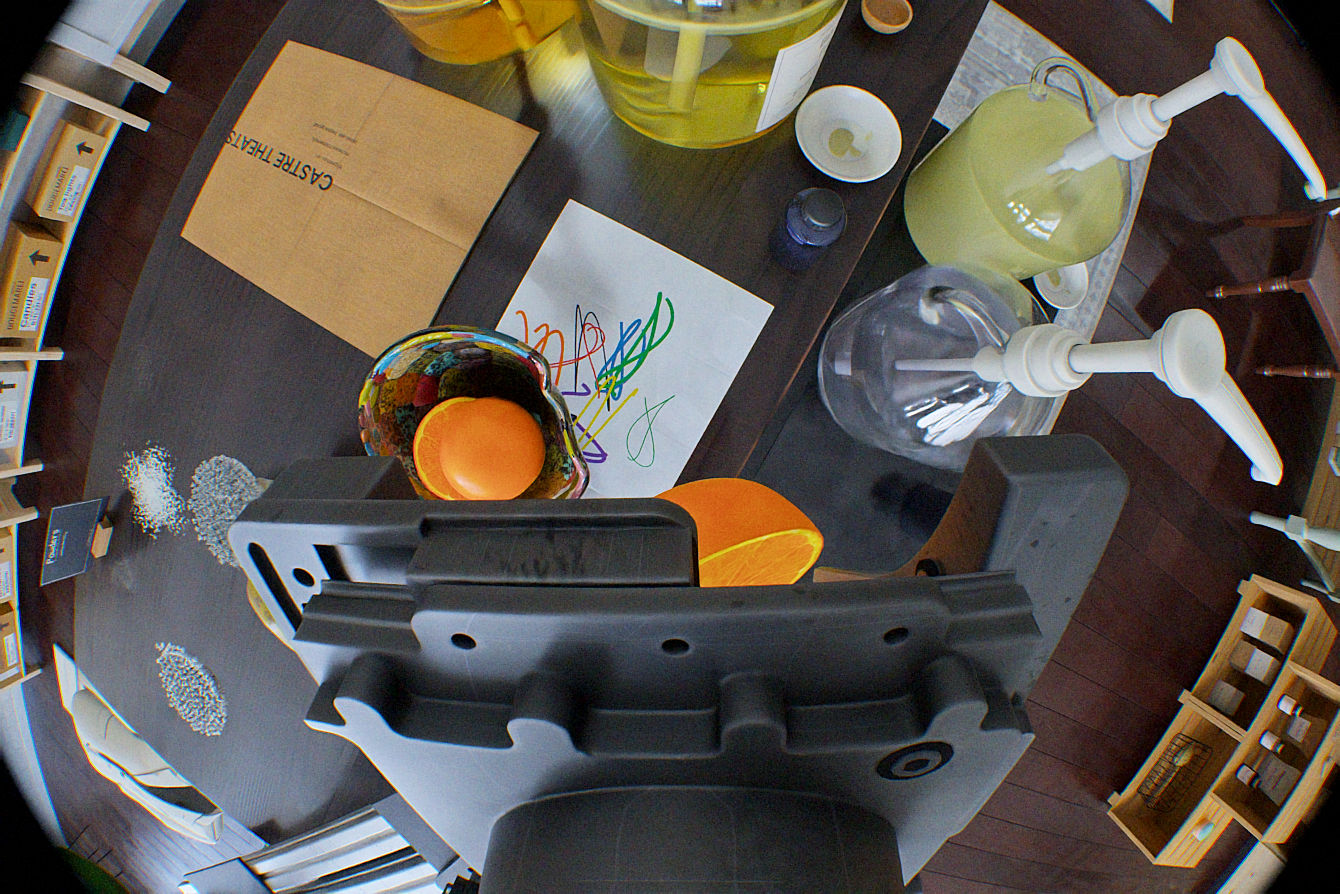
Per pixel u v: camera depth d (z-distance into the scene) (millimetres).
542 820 57
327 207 415
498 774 57
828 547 615
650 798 56
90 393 1333
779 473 609
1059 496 64
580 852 52
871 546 615
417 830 415
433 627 52
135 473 440
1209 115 1219
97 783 1489
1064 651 1362
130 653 458
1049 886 1444
